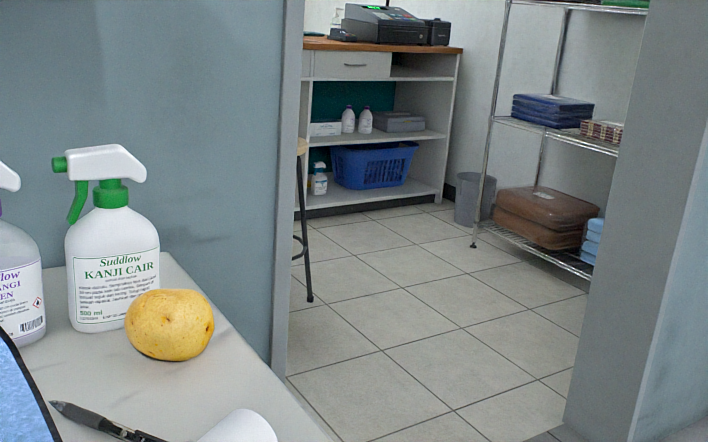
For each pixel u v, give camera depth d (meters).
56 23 0.747
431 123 4.110
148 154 0.852
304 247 2.595
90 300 0.662
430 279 3.013
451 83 3.914
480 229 3.738
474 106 3.948
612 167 3.186
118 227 0.660
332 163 4.047
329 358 2.294
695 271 1.792
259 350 1.050
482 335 2.544
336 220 3.683
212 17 0.844
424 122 4.054
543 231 3.090
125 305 0.681
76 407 0.541
